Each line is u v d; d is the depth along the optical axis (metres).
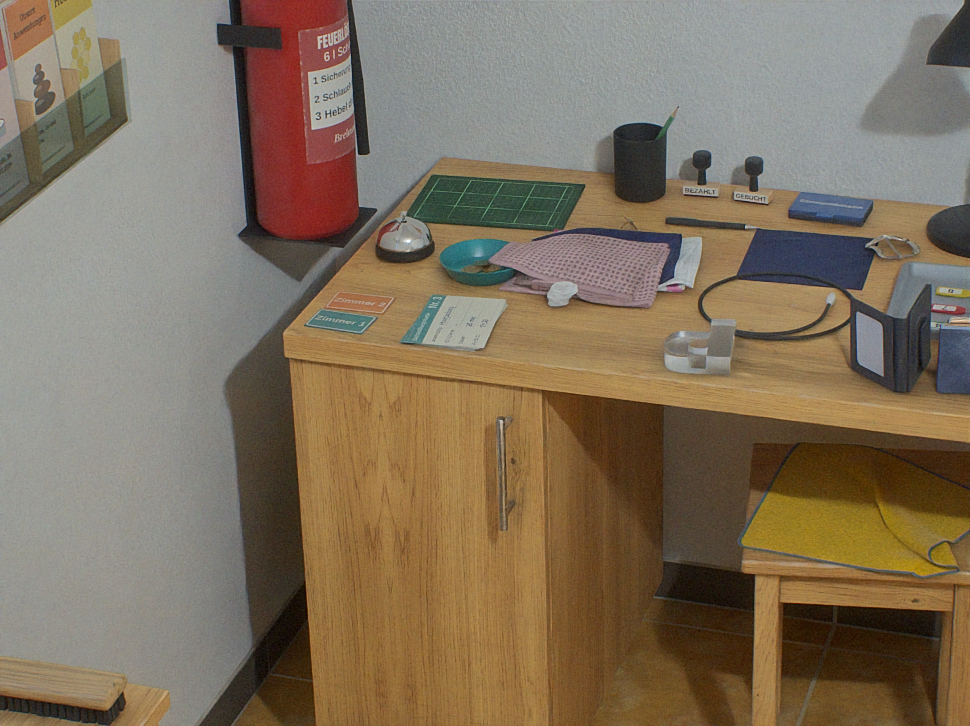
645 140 3.629
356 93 3.536
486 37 3.697
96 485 3.205
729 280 3.336
